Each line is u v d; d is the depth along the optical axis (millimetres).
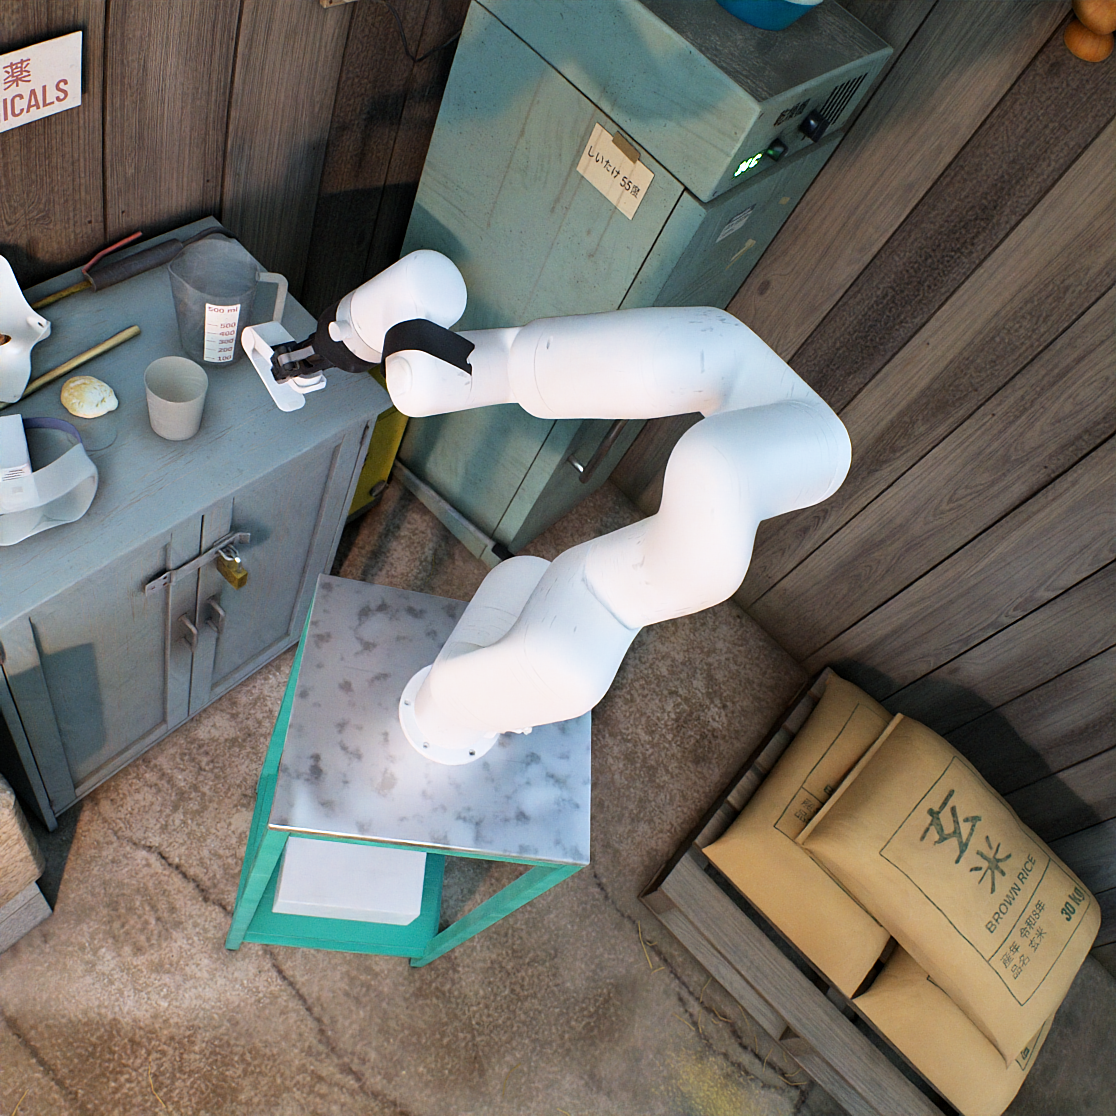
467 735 1041
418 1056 1699
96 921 1626
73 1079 1485
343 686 1079
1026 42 1404
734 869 1904
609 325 711
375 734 1064
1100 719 1964
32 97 997
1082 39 1259
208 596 1412
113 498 1119
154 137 1216
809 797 1953
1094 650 1895
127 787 1757
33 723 1277
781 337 1983
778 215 1699
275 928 1589
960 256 1658
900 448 1944
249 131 1343
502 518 2087
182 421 1204
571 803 1105
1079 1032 2194
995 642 2042
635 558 722
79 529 1085
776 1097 1880
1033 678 2027
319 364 1021
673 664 2325
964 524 1943
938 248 1676
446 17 1472
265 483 1263
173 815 1761
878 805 1832
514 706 777
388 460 2062
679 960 1957
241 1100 1564
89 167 1171
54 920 1601
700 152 1311
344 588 1142
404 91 1537
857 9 1548
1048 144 1466
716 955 1974
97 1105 1478
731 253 1645
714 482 623
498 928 1862
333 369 1330
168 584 1285
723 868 1916
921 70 1534
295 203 1550
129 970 1606
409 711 1081
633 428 2205
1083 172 1457
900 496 2004
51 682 1248
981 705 2157
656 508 2505
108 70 1074
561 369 738
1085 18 1178
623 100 1345
